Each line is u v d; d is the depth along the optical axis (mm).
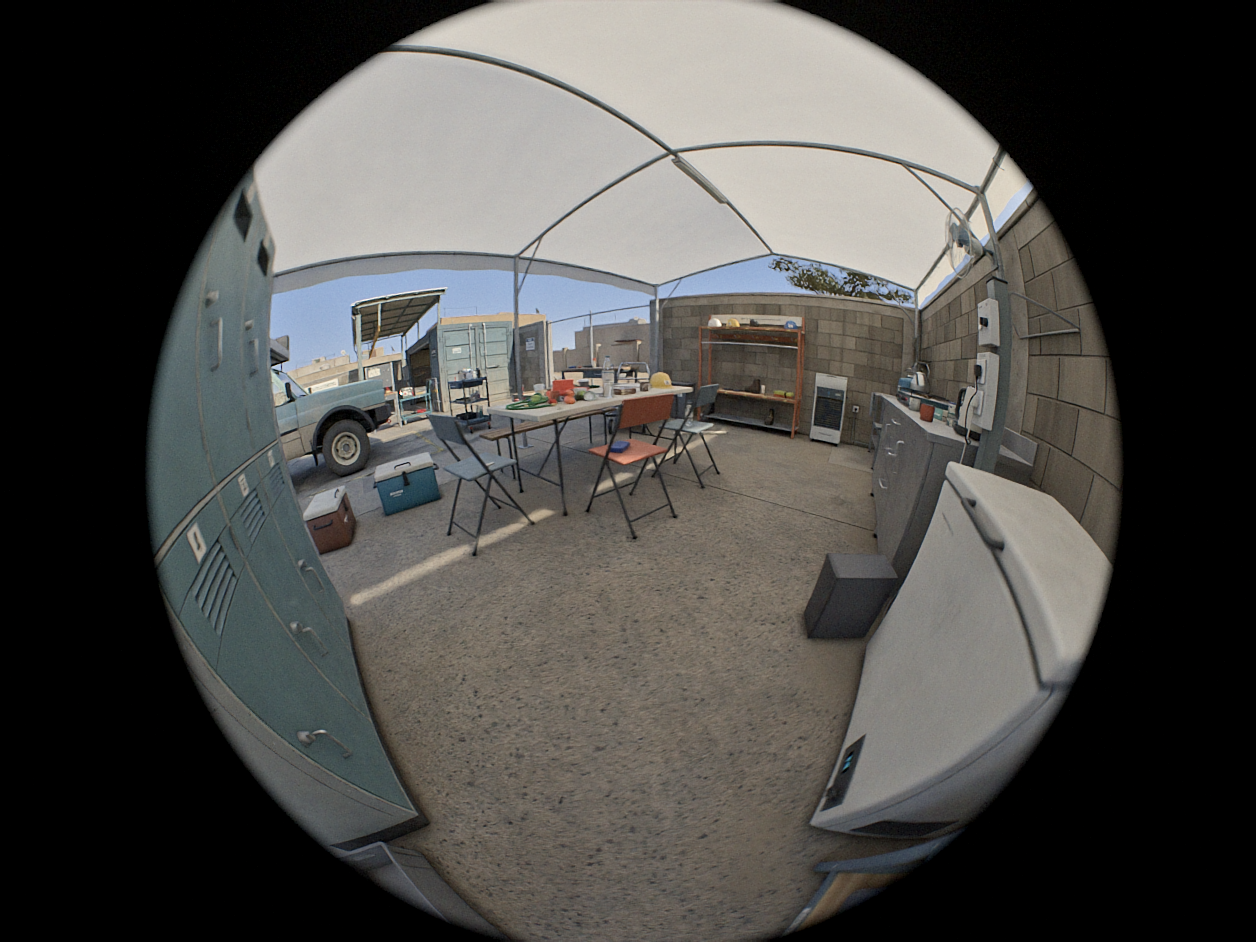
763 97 576
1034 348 385
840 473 2747
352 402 2748
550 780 542
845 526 1815
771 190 1679
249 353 323
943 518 548
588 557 1663
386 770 321
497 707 771
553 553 1691
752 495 2354
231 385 234
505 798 449
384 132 436
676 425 2594
